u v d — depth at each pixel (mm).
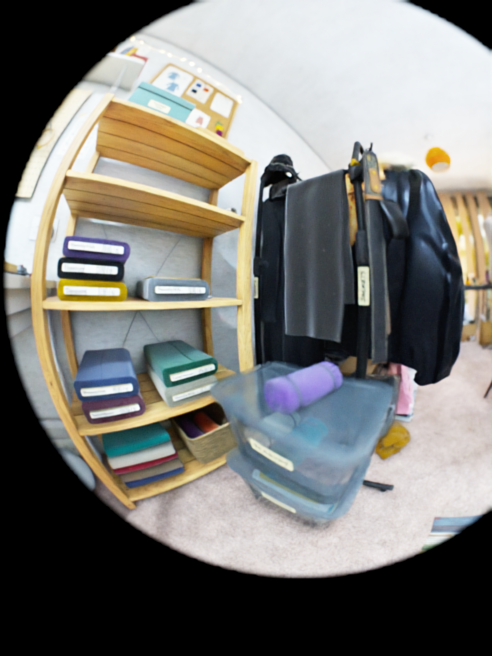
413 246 461
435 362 423
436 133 1202
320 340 723
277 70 774
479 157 1239
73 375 217
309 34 428
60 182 103
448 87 574
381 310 349
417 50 356
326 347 699
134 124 269
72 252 180
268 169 932
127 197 318
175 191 672
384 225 531
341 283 454
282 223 1033
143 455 228
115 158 361
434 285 430
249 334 627
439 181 2095
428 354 440
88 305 209
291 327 528
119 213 385
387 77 732
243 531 145
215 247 890
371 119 1281
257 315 790
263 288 1101
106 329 412
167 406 361
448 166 1287
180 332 704
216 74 666
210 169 647
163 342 583
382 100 1005
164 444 315
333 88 963
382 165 529
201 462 386
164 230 628
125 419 230
